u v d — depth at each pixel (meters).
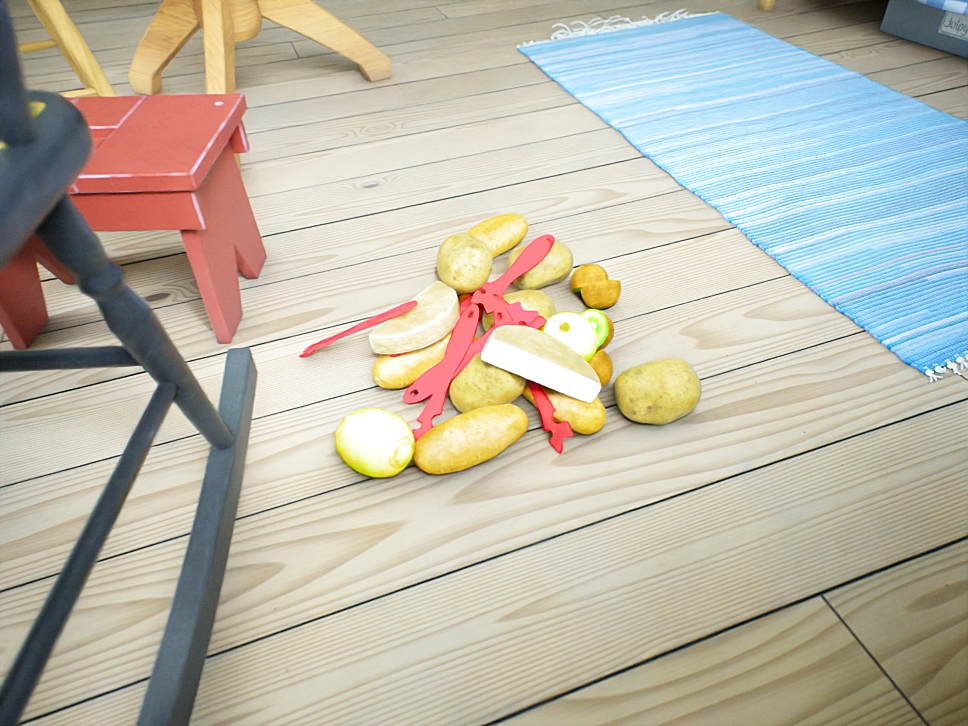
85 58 1.191
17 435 0.848
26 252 0.972
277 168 1.360
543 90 1.608
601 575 0.676
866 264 1.035
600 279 0.971
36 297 0.989
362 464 0.736
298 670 0.618
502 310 0.842
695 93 1.543
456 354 0.846
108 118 0.905
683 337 0.936
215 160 0.926
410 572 0.686
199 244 0.869
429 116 1.522
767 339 0.927
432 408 0.821
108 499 0.524
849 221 1.125
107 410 0.874
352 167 1.352
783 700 0.586
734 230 1.131
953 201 1.157
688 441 0.799
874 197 1.178
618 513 0.729
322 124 1.510
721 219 1.157
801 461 0.771
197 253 0.874
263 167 1.365
